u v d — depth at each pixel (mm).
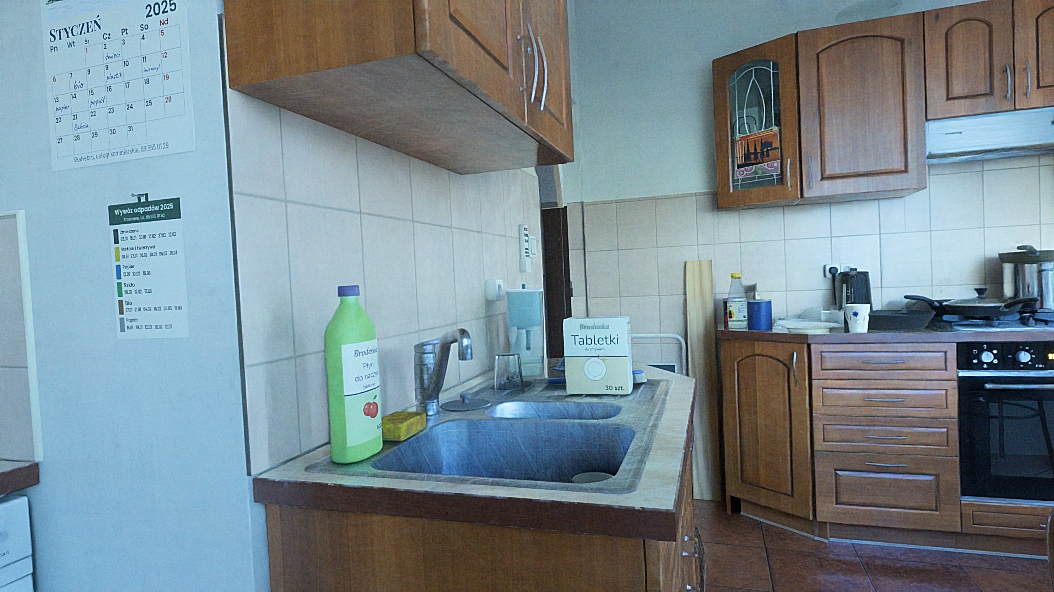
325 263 1011
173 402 877
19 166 959
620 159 3047
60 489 963
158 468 892
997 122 2286
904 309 2444
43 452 972
